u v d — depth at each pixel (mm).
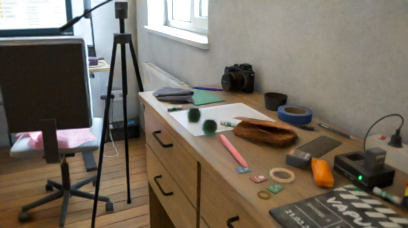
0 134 2749
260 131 887
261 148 837
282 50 1200
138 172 2424
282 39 1193
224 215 759
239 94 1310
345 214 564
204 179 843
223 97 1266
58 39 1479
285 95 1151
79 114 1597
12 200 2048
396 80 808
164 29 2443
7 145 2797
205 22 2050
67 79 1523
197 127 964
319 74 1046
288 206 587
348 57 936
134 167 2495
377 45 846
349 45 928
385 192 621
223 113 1086
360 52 897
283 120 1024
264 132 875
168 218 1503
